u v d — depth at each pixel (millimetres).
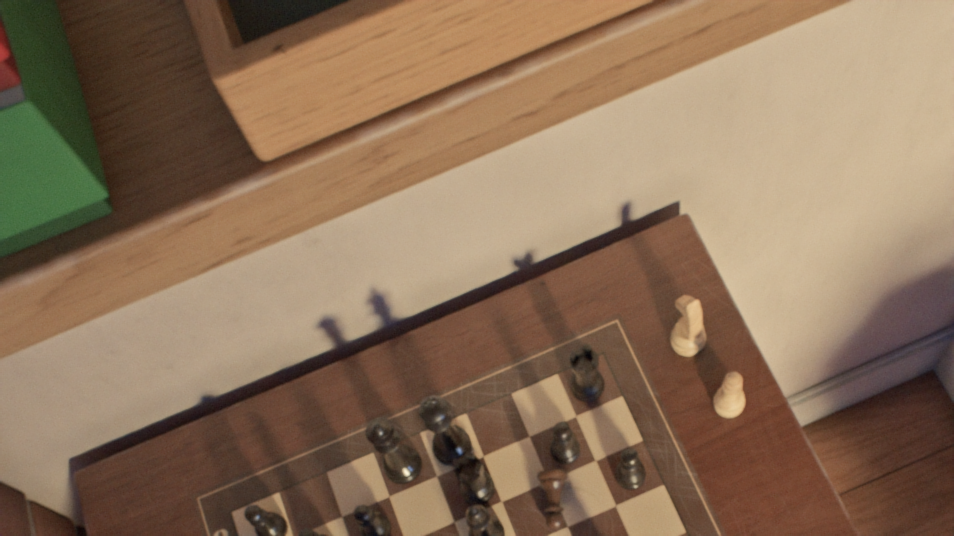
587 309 825
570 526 765
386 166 348
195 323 744
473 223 770
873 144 905
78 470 826
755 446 771
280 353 822
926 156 965
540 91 345
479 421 802
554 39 333
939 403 1528
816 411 1497
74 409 779
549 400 802
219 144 336
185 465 816
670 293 822
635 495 768
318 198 348
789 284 1096
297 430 816
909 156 951
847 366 1415
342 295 785
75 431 806
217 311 742
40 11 325
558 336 820
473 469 743
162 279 353
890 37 773
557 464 783
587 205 810
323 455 806
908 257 1162
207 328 755
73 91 324
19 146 290
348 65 308
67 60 332
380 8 296
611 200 817
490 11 312
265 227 351
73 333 700
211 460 815
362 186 352
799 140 851
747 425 777
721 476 766
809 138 855
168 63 350
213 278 708
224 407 862
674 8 337
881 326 1327
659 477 770
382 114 333
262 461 810
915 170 981
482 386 812
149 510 807
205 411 856
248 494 802
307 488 798
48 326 351
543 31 328
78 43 357
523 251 831
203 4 303
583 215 820
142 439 856
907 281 1225
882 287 1210
